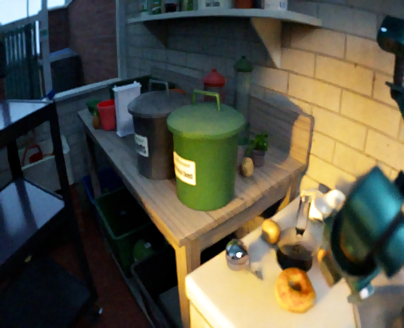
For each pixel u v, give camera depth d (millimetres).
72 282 1284
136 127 760
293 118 894
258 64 1011
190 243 646
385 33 453
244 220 786
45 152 1779
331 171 848
